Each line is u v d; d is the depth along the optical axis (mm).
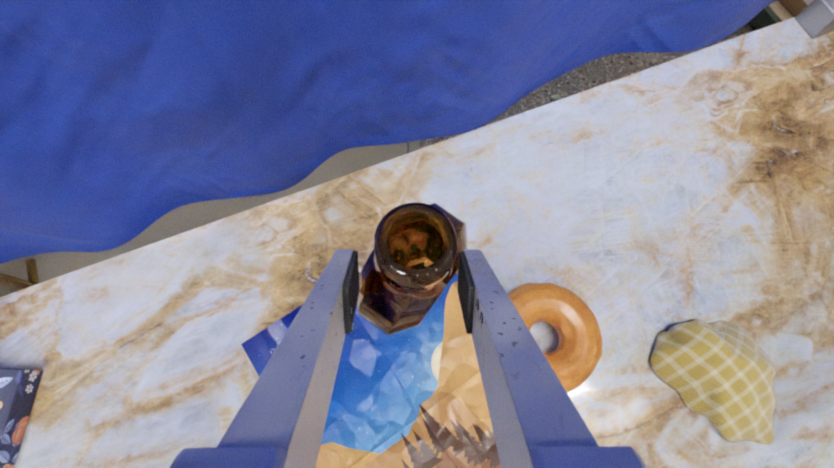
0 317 428
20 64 268
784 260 463
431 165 490
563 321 405
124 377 412
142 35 264
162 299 436
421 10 330
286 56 336
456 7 335
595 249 462
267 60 325
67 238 413
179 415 403
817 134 514
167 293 438
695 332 406
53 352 418
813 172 497
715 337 399
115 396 407
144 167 392
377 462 393
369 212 471
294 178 468
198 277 444
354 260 170
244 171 425
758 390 392
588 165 494
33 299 434
